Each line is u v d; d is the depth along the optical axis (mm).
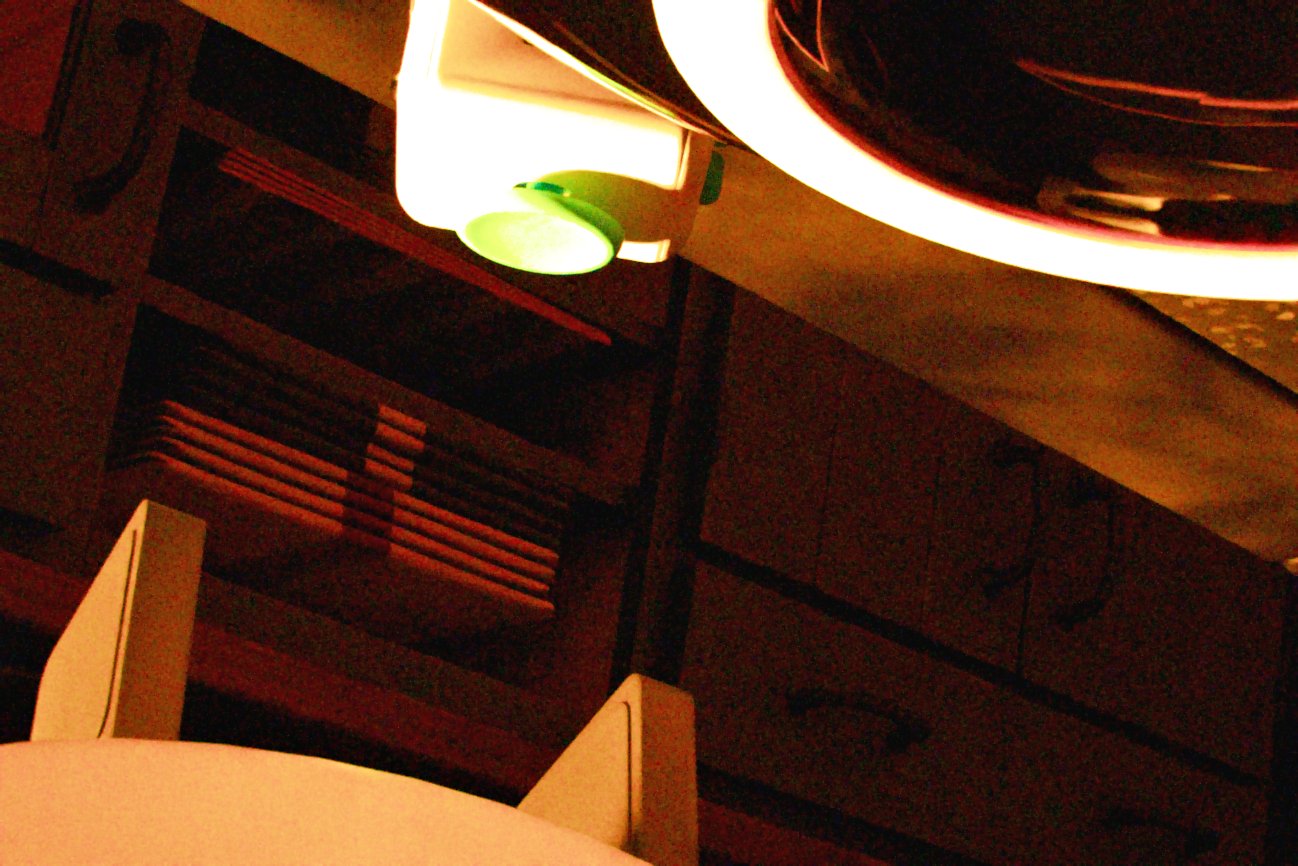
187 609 166
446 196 297
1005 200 196
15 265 1438
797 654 1766
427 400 1644
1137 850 1975
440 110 280
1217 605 2087
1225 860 2047
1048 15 181
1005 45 186
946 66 189
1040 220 197
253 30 339
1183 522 2073
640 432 1779
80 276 1449
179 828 140
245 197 1595
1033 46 186
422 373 1830
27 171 1430
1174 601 2050
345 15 332
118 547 174
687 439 1756
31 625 1377
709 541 1729
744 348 1776
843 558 1809
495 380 1872
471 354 1784
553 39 205
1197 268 199
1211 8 177
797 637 1768
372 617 1729
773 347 1795
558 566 1795
